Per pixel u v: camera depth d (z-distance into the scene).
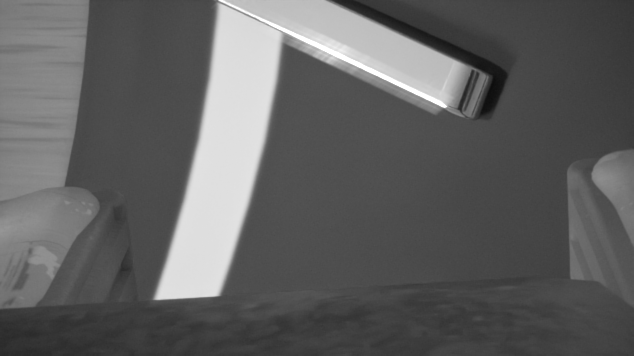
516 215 0.208
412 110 0.213
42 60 0.233
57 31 0.232
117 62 0.227
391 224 0.214
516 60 0.208
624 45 0.203
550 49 0.207
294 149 0.218
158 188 0.225
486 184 0.209
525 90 0.208
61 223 0.132
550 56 0.207
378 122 0.214
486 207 0.209
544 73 0.207
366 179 0.215
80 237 0.131
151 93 0.225
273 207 0.219
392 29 0.209
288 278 0.218
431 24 0.212
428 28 0.212
